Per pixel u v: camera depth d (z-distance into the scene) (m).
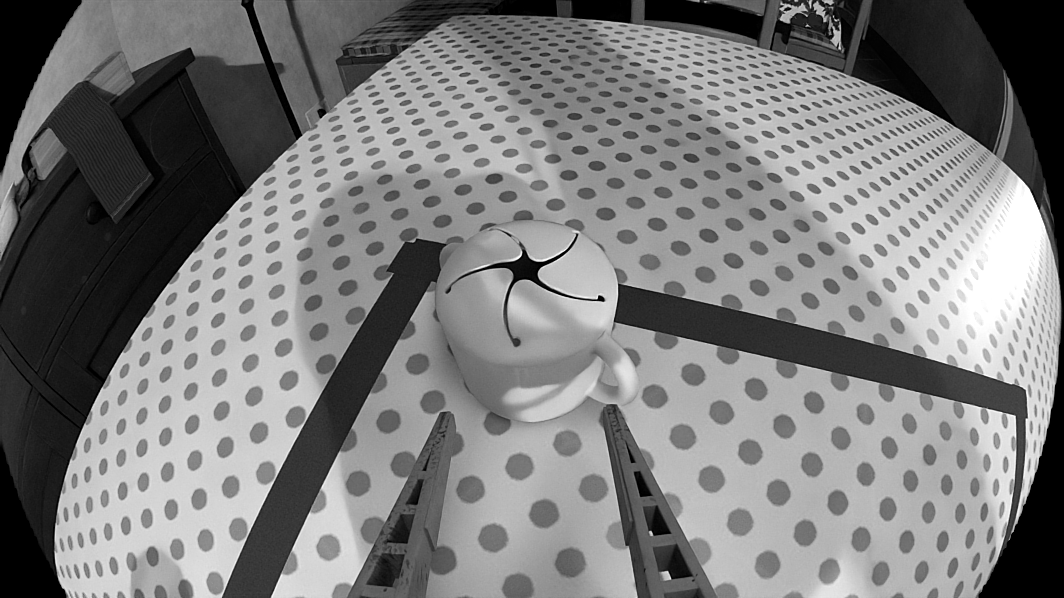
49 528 0.301
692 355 0.269
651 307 0.293
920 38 1.719
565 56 0.550
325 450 0.247
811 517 0.200
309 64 1.267
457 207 0.368
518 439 0.246
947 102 1.568
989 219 0.333
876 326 0.267
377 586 0.089
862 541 0.184
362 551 0.211
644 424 0.245
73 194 0.380
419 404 0.263
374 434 0.253
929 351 0.248
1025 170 0.965
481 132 0.438
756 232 0.330
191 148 0.586
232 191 0.704
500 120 0.450
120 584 0.177
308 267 0.341
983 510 0.161
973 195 0.360
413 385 0.271
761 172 0.376
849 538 0.187
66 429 0.405
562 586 0.196
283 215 0.387
